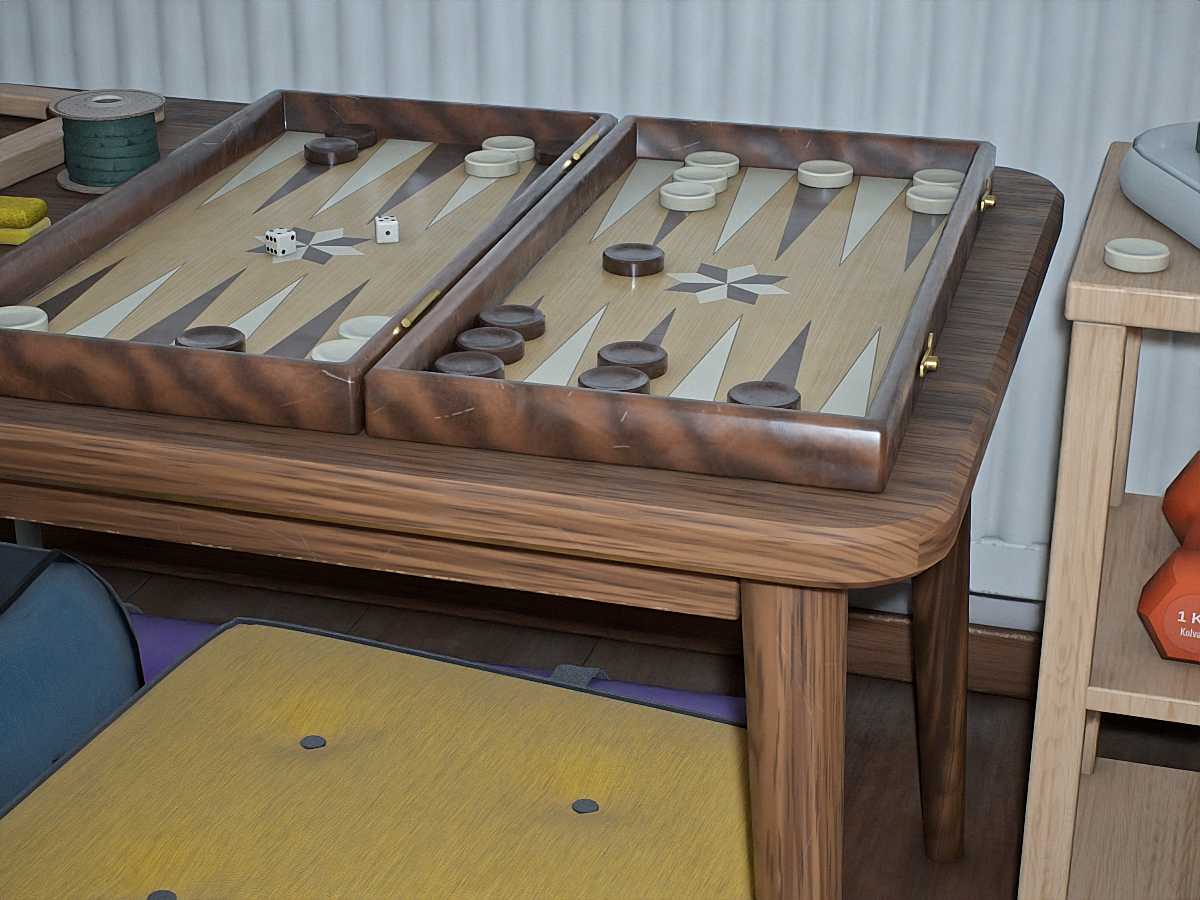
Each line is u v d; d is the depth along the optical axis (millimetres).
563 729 1281
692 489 887
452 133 1333
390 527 907
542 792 1227
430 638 1742
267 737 1268
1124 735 1612
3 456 946
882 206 1222
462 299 1013
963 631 1383
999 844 1480
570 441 908
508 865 1149
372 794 1206
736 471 894
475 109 1325
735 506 872
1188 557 1167
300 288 1089
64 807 1191
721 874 1158
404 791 1210
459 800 1204
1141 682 1153
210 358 939
